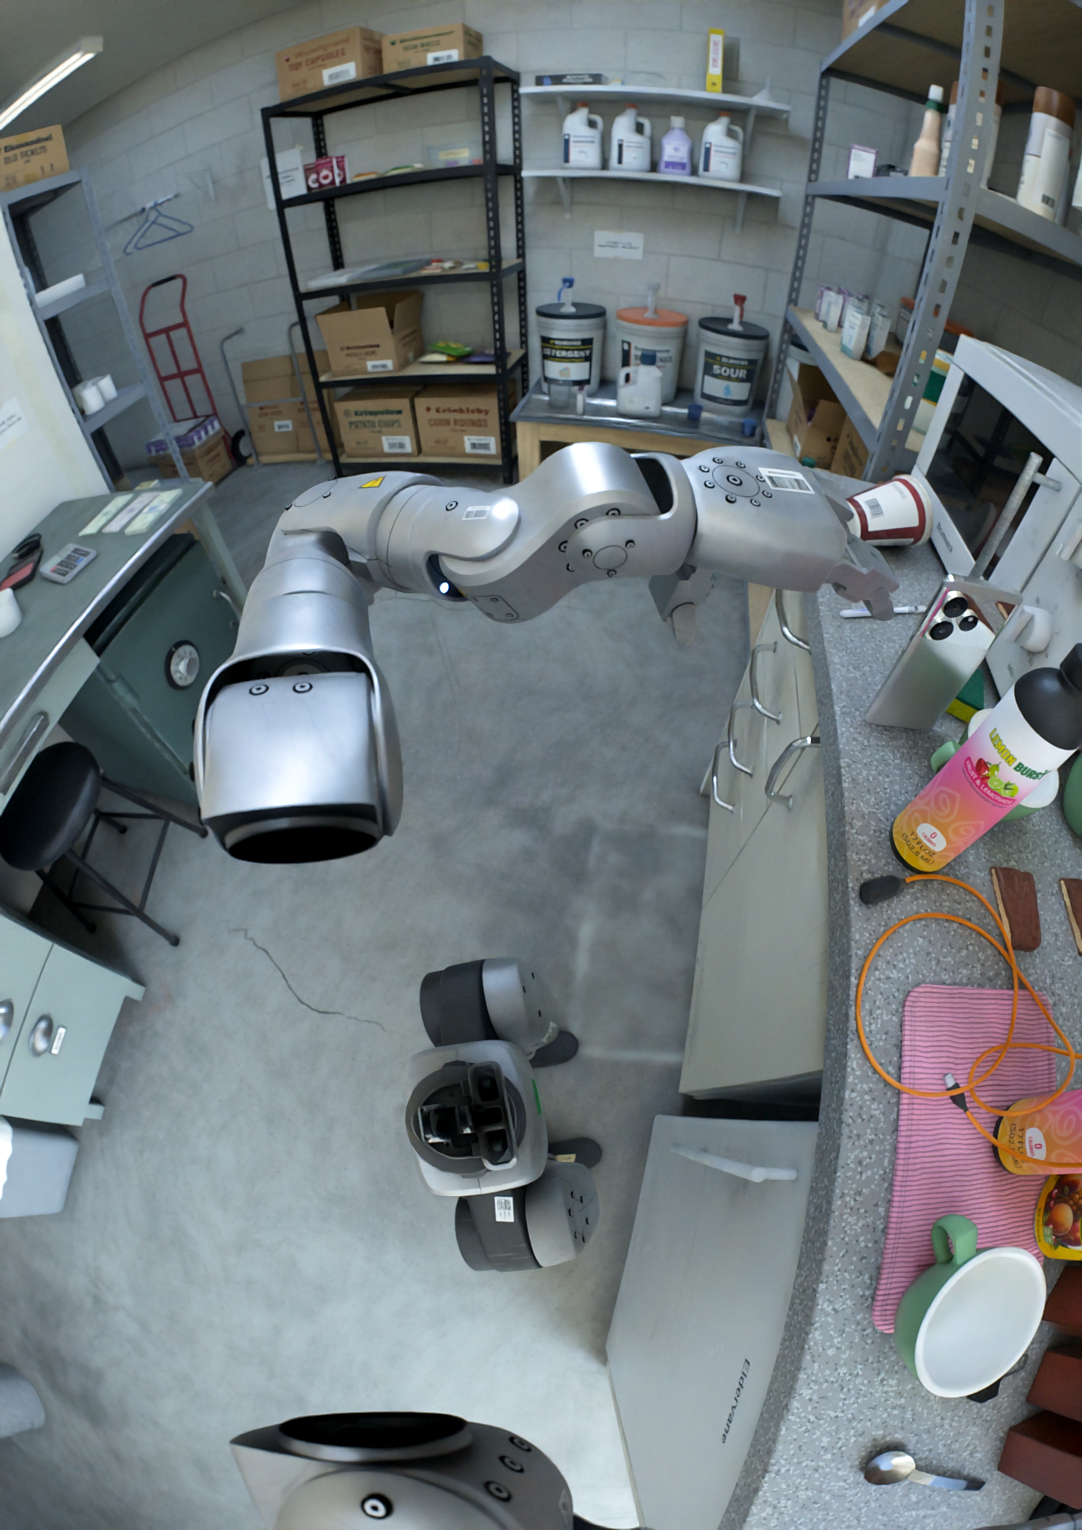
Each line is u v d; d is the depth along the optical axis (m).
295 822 0.170
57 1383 0.467
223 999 1.152
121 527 0.966
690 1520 0.174
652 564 0.245
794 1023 0.494
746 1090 0.665
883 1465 0.126
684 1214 0.588
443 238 1.728
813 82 0.879
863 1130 0.272
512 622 0.270
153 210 1.475
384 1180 0.949
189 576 1.139
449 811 1.442
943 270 0.441
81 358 2.185
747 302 1.761
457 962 1.224
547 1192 0.427
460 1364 0.719
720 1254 0.423
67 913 1.246
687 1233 0.547
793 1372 0.190
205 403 2.514
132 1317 0.667
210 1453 0.476
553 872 1.347
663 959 1.223
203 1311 0.721
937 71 0.408
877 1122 0.274
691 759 1.525
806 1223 0.268
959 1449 0.117
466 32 0.806
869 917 0.351
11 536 0.999
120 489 1.569
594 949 1.240
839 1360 0.187
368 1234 0.880
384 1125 1.017
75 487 1.163
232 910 1.281
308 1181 0.935
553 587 0.255
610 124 1.226
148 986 1.154
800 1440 0.155
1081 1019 0.288
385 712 0.201
